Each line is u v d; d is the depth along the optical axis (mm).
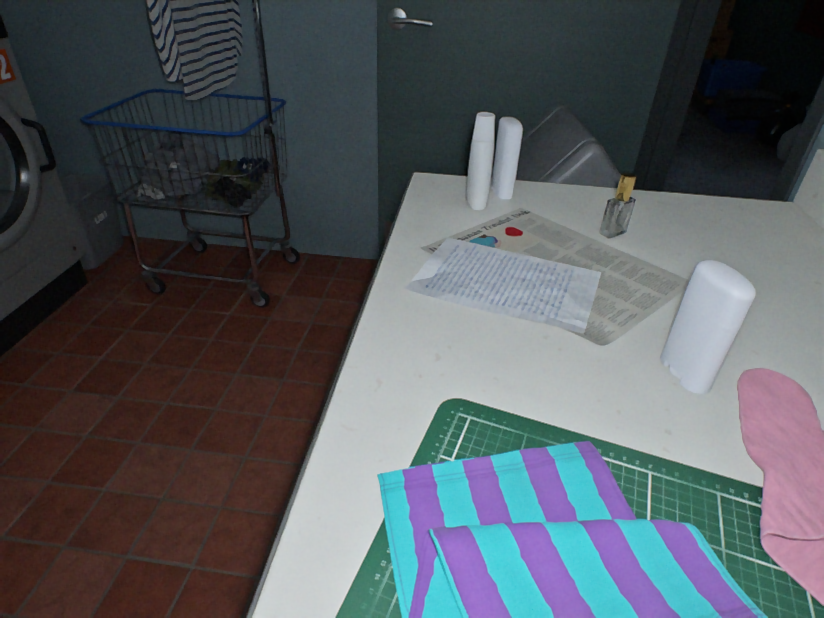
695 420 480
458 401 486
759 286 670
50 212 1898
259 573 1224
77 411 1606
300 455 1497
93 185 2316
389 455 438
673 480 422
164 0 1461
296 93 2025
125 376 1736
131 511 1340
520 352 550
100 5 1942
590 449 441
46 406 1619
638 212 840
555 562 353
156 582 1198
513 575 347
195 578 1209
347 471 423
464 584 340
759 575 361
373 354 541
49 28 2013
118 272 2245
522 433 457
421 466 424
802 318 615
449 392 499
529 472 421
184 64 1576
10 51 1674
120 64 2054
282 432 1564
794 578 358
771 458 429
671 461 438
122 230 2492
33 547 1257
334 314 2049
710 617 330
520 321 594
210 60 1749
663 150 1855
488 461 429
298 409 1639
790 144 3539
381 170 1995
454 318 595
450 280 658
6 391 1665
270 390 1703
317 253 2418
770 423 476
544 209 839
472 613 329
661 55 1645
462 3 1648
